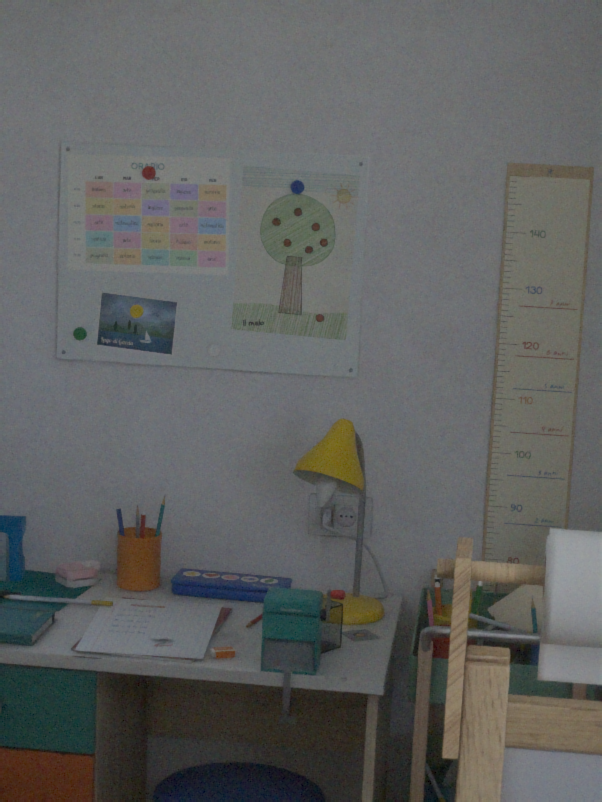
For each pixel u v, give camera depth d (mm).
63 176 3299
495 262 3245
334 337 3295
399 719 3425
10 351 3381
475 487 3325
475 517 3335
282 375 3329
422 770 2943
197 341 3327
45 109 3290
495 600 3147
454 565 1612
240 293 3300
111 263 3318
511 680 2920
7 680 2986
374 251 3267
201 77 3246
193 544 3409
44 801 3018
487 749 1602
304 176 3248
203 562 3413
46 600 3214
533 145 3200
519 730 1664
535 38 3165
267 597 2899
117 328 3339
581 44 3158
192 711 3415
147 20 3239
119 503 3411
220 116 3255
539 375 3267
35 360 3379
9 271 3353
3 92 3293
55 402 3389
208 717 3413
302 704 3387
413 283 3270
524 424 3287
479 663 1612
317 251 3270
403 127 3220
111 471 3401
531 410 3280
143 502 3405
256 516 3384
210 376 3345
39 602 3221
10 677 2984
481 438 3307
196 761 3488
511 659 3113
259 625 3152
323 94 3226
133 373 3361
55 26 3260
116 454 3394
